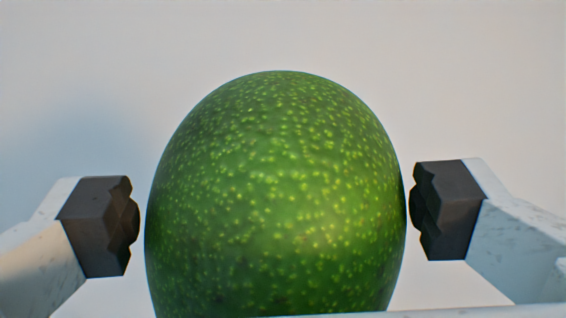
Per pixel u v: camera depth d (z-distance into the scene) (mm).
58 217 82
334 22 326
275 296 79
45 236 80
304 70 328
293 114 88
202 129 92
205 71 324
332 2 324
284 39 325
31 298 80
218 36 322
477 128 339
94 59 319
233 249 80
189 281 84
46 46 317
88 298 336
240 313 81
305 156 82
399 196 94
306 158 82
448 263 349
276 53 326
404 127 336
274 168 81
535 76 338
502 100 338
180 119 327
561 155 345
